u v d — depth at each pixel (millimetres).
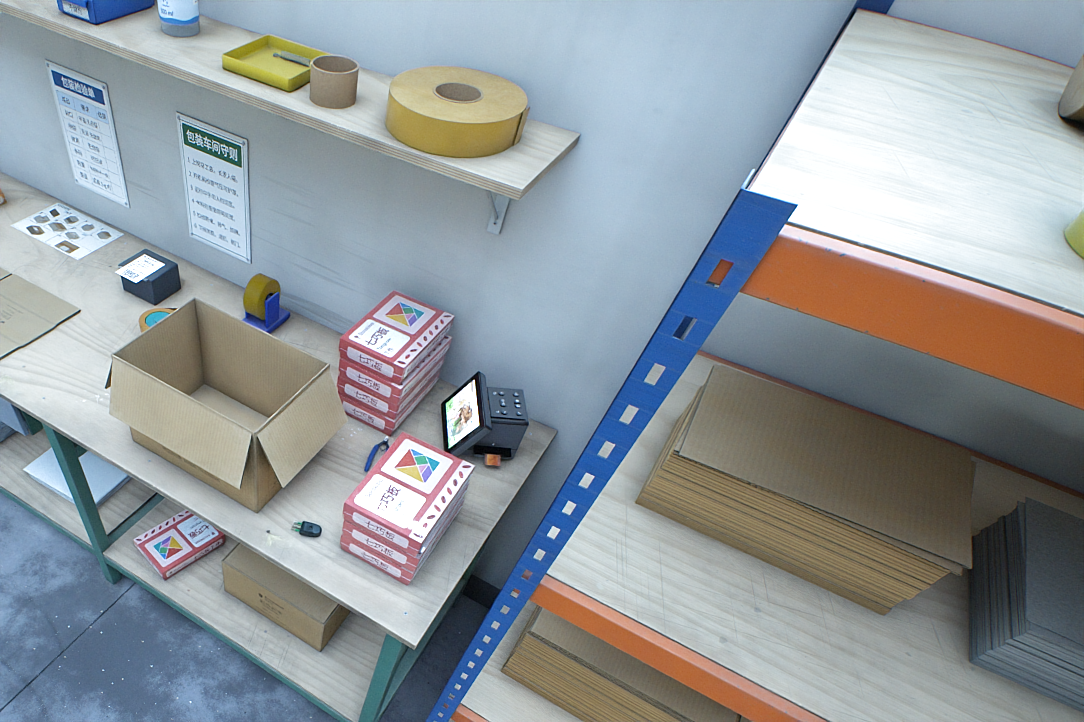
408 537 1116
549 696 1293
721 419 919
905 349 1053
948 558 787
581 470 714
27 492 2098
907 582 832
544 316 1352
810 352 1129
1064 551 843
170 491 1343
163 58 1208
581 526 945
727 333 1180
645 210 1126
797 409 938
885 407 1121
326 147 1388
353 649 1815
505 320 1409
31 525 2255
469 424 1392
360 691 1740
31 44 1684
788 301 507
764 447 889
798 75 918
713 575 903
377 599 1209
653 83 1012
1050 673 799
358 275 1554
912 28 795
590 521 951
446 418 1484
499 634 1013
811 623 864
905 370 1071
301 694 1773
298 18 1253
